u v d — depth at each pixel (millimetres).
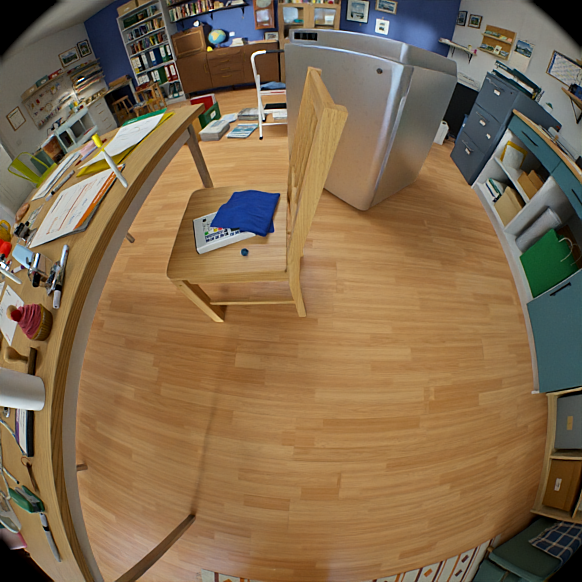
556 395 680
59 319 236
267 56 1881
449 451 728
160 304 1043
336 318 1005
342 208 1279
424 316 999
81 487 581
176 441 780
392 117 674
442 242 1184
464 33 886
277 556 549
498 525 449
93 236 300
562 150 474
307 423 826
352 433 803
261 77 2201
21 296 256
